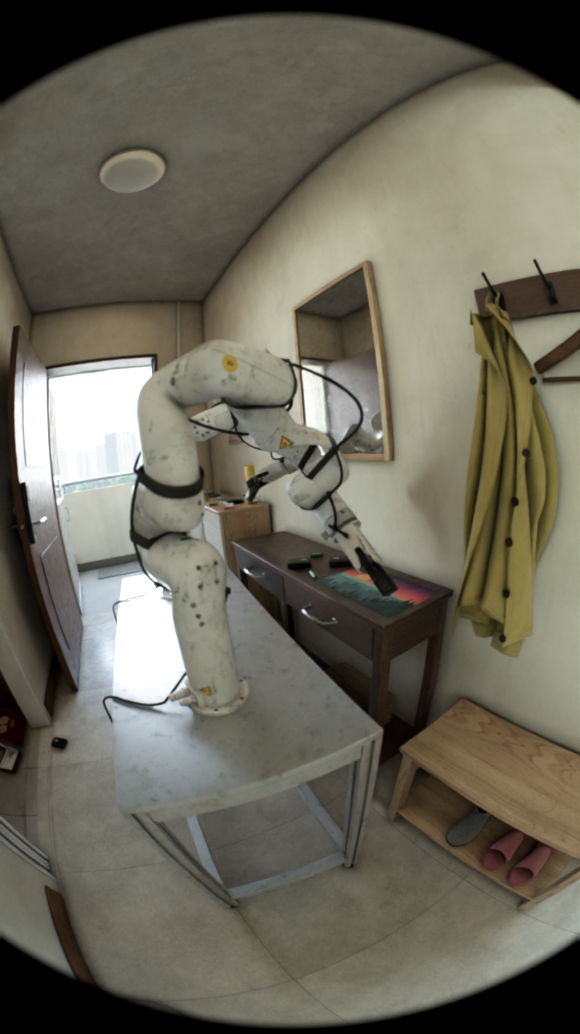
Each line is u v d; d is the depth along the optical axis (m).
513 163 0.304
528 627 0.577
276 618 1.952
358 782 0.473
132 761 0.391
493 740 0.641
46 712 1.208
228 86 0.324
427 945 0.221
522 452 0.510
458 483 0.817
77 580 3.005
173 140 0.590
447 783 0.559
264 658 0.701
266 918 0.416
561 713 0.550
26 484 1.313
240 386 0.440
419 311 0.783
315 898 0.494
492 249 0.515
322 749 0.432
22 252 0.949
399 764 1.041
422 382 0.849
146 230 1.236
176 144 0.621
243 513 1.757
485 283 0.577
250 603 0.988
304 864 0.637
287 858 0.665
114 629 2.286
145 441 0.437
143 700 0.549
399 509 1.028
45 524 1.729
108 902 0.356
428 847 0.622
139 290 1.953
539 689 0.623
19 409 1.265
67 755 1.015
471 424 0.744
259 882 0.498
